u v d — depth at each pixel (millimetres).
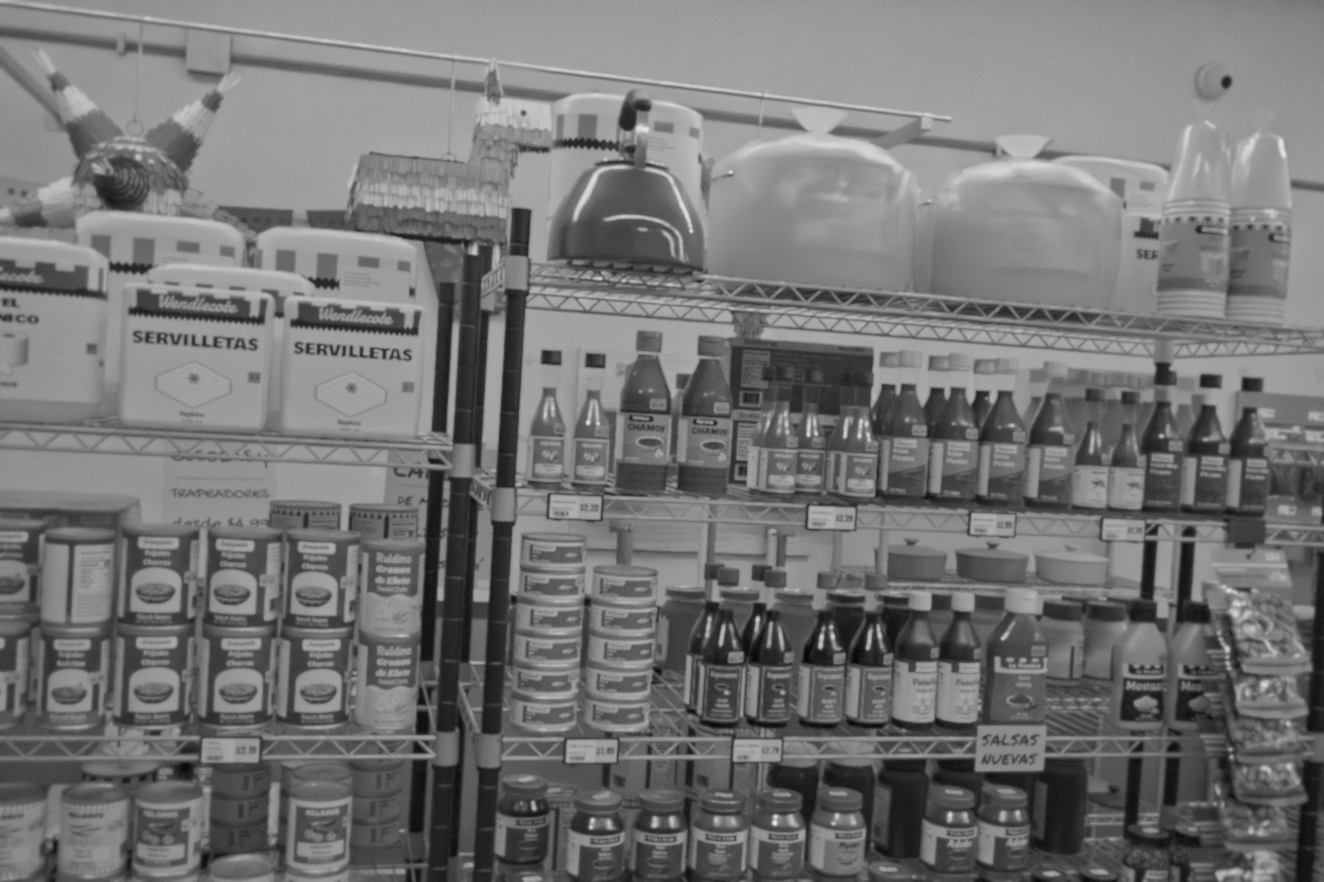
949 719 1758
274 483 3405
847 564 3800
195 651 1842
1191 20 4005
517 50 3516
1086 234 1800
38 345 1475
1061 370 1789
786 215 1699
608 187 1571
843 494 1717
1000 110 3863
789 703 1708
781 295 1814
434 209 2486
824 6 3720
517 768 3589
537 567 1616
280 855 3445
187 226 1802
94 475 3301
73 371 1493
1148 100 3980
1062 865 3894
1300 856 1891
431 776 3533
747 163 1726
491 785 1596
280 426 1558
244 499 3389
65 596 1491
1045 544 3952
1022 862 1789
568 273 1906
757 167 1716
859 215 1707
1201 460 1844
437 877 1593
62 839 1514
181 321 1512
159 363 1507
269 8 3360
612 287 1604
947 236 1834
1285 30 4086
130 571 1514
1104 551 4001
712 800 1690
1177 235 1834
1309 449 1988
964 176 1840
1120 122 3960
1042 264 1788
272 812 3086
